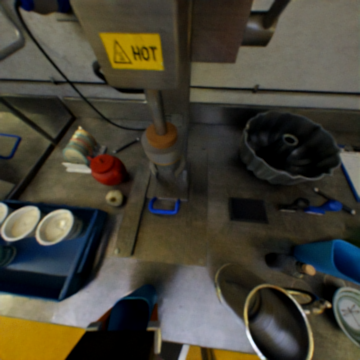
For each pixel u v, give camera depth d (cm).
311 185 39.1
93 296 27.5
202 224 32.7
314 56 36.2
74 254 30.8
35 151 46.7
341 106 47.5
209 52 18.2
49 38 38.3
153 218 33.6
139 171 40.4
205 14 15.2
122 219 33.6
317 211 33.1
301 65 38.2
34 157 45.4
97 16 9.1
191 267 29.7
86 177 41.3
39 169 45.5
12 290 25.0
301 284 28.1
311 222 34.1
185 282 28.5
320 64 37.6
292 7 29.4
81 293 27.8
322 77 40.3
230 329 25.0
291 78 41.3
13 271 29.4
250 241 32.1
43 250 31.3
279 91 43.8
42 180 41.0
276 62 38.2
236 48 17.5
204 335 24.7
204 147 44.1
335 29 31.6
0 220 28.3
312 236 32.5
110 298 27.4
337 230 33.1
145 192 35.4
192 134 49.8
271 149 38.3
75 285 26.9
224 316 25.9
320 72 39.3
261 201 35.7
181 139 23.5
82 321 25.8
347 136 48.3
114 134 50.3
